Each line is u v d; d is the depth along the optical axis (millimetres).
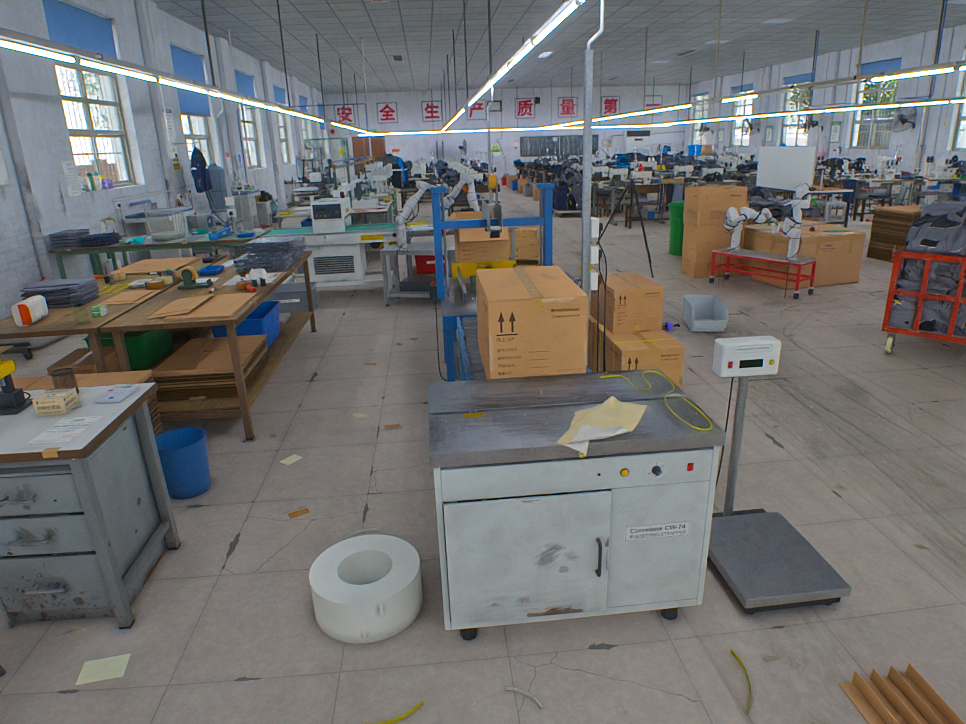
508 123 28170
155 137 9689
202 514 2911
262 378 4075
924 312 4438
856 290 6661
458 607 1983
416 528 2758
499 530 1900
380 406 4077
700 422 1939
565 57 18266
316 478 3207
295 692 1924
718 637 2082
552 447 1829
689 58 19109
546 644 2087
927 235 4315
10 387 2219
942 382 4127
